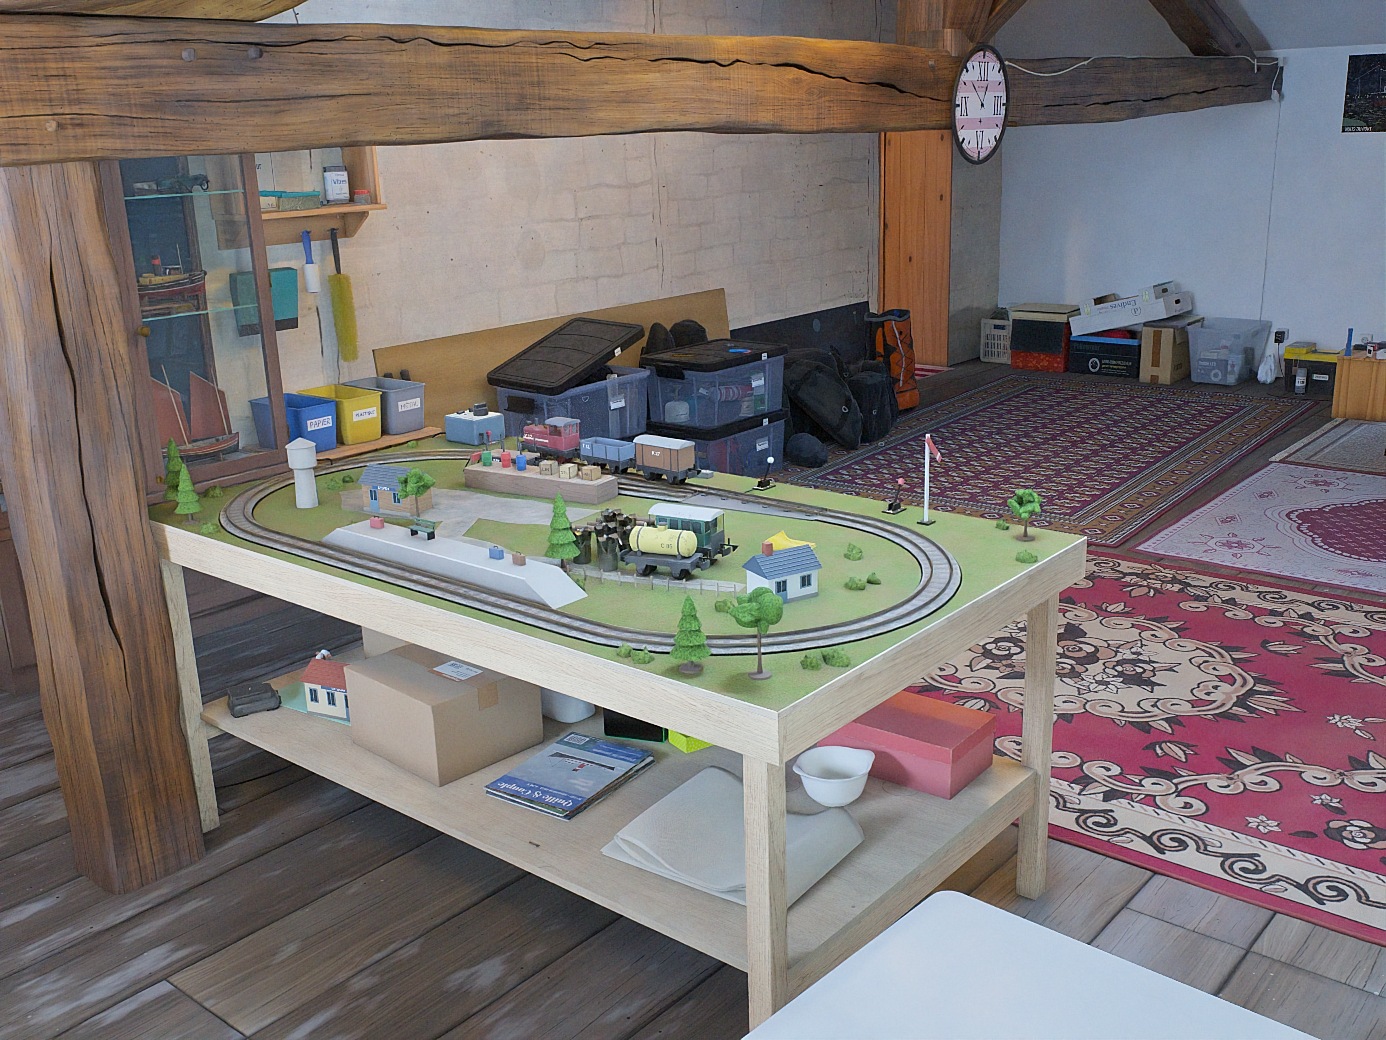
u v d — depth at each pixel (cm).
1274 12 722.1
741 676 200.1
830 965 220.7
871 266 788.8
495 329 572.2
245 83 281.4
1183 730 352.5
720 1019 246.3
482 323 568.7
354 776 278.6
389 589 243.3
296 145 293.4
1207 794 319.3
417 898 288.3
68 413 266.6
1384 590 448.3
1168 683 381.8
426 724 270.2
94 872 297.4
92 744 283.5
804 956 213.8
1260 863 289.6
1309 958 258.2
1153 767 333.3
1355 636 411.0
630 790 269.0
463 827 256.8
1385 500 549.0
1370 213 755.6
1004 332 875.2
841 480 606.5
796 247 730.6
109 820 289.4
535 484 300.3
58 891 295.5
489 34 329.3
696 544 242.6
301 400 487.6
